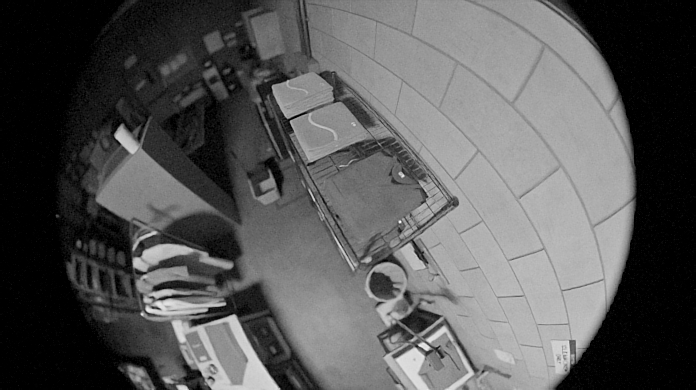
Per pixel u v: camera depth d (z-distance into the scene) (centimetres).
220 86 352.1
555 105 21.1
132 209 104.7
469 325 92.8
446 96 52.7
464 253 78.9
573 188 22.7
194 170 165.9
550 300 31.2
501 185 47.4
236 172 285.9
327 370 158.7
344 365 162.3
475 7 24.3
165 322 161.2
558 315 25.6
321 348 173.7
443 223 87.3
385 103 86.2
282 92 88.4
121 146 87.6
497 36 25.3
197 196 153.9
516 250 47.4
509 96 32.5
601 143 11.4
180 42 221.6
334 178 69.9
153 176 104.4
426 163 80.6
